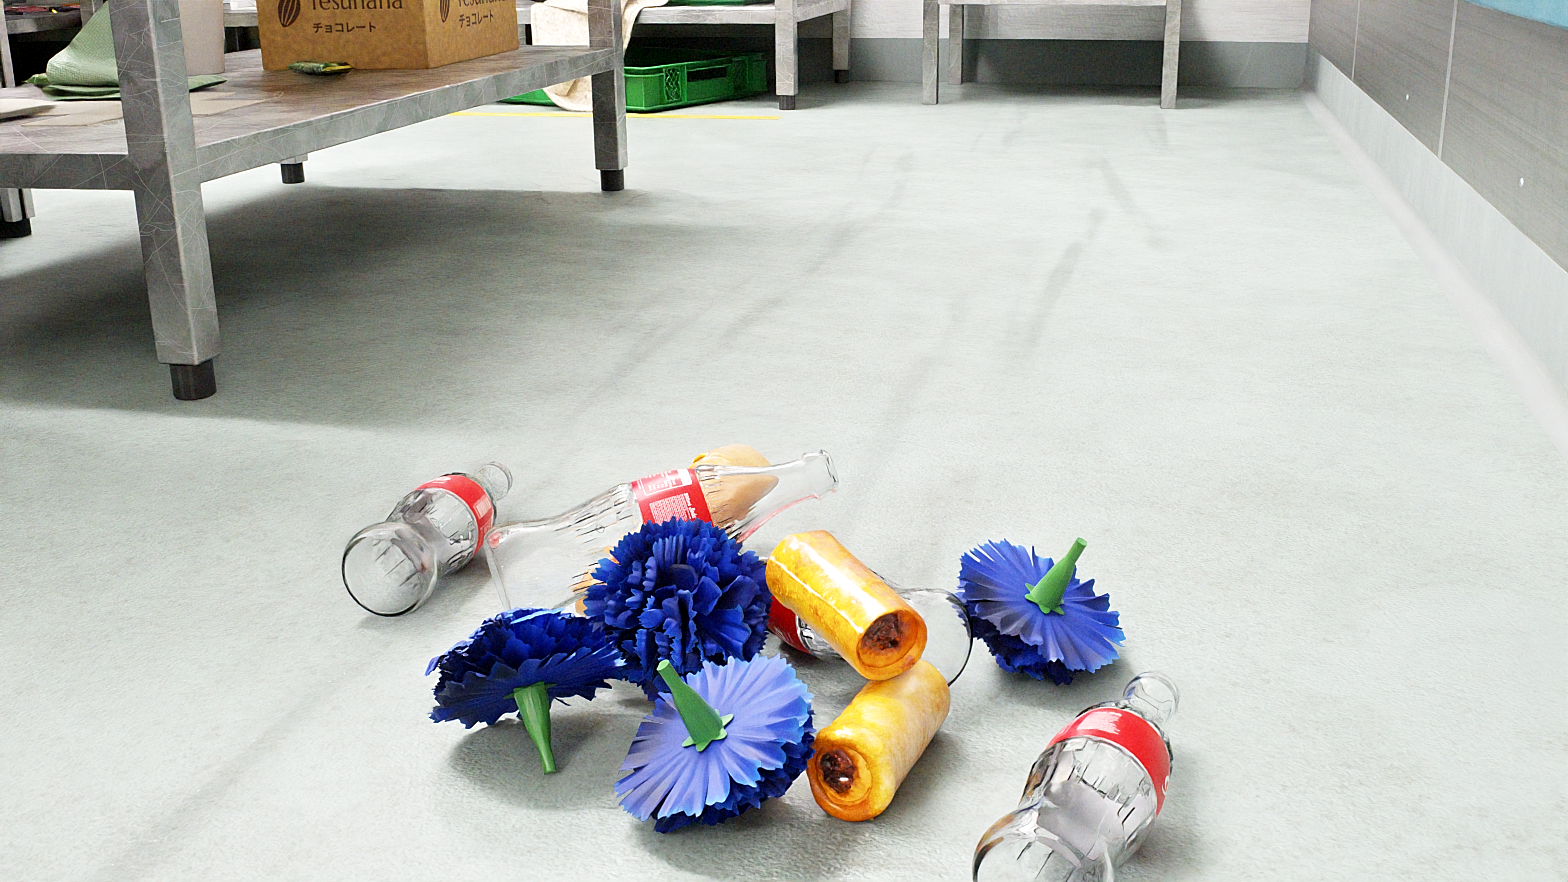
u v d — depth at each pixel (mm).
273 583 883
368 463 1080
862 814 636
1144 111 3006
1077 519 963
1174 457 1071
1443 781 663
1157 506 982
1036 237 1817
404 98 1526
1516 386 1221
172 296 1200
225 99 1534
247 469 1071
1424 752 687
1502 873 597
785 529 953
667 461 1077
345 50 1829
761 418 1167
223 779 678
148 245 1191
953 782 671
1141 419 1153
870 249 1761
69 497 1022
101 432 1155
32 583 886
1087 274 1625
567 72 1943
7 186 1206
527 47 2120
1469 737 699
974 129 2765
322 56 1837
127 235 1917
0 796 665
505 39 2043
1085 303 1503
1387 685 748
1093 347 1348
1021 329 1410
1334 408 1173
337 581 885
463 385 1261
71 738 713
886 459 1075
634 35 3729
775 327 1428
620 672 748
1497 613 823
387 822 645
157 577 893
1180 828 633
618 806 656
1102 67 3499
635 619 723
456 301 1545
